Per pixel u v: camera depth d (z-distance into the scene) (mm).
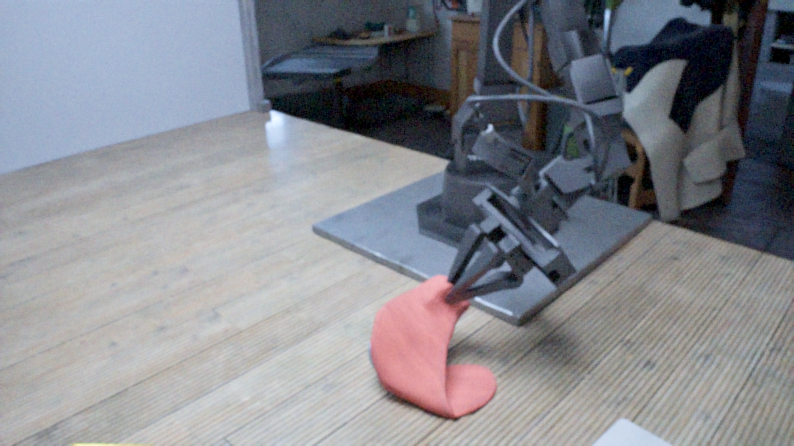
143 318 713
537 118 3903
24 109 1186
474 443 528
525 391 588
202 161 1224
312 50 3374
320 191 1066
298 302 742
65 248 881
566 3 634
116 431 542
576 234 864
